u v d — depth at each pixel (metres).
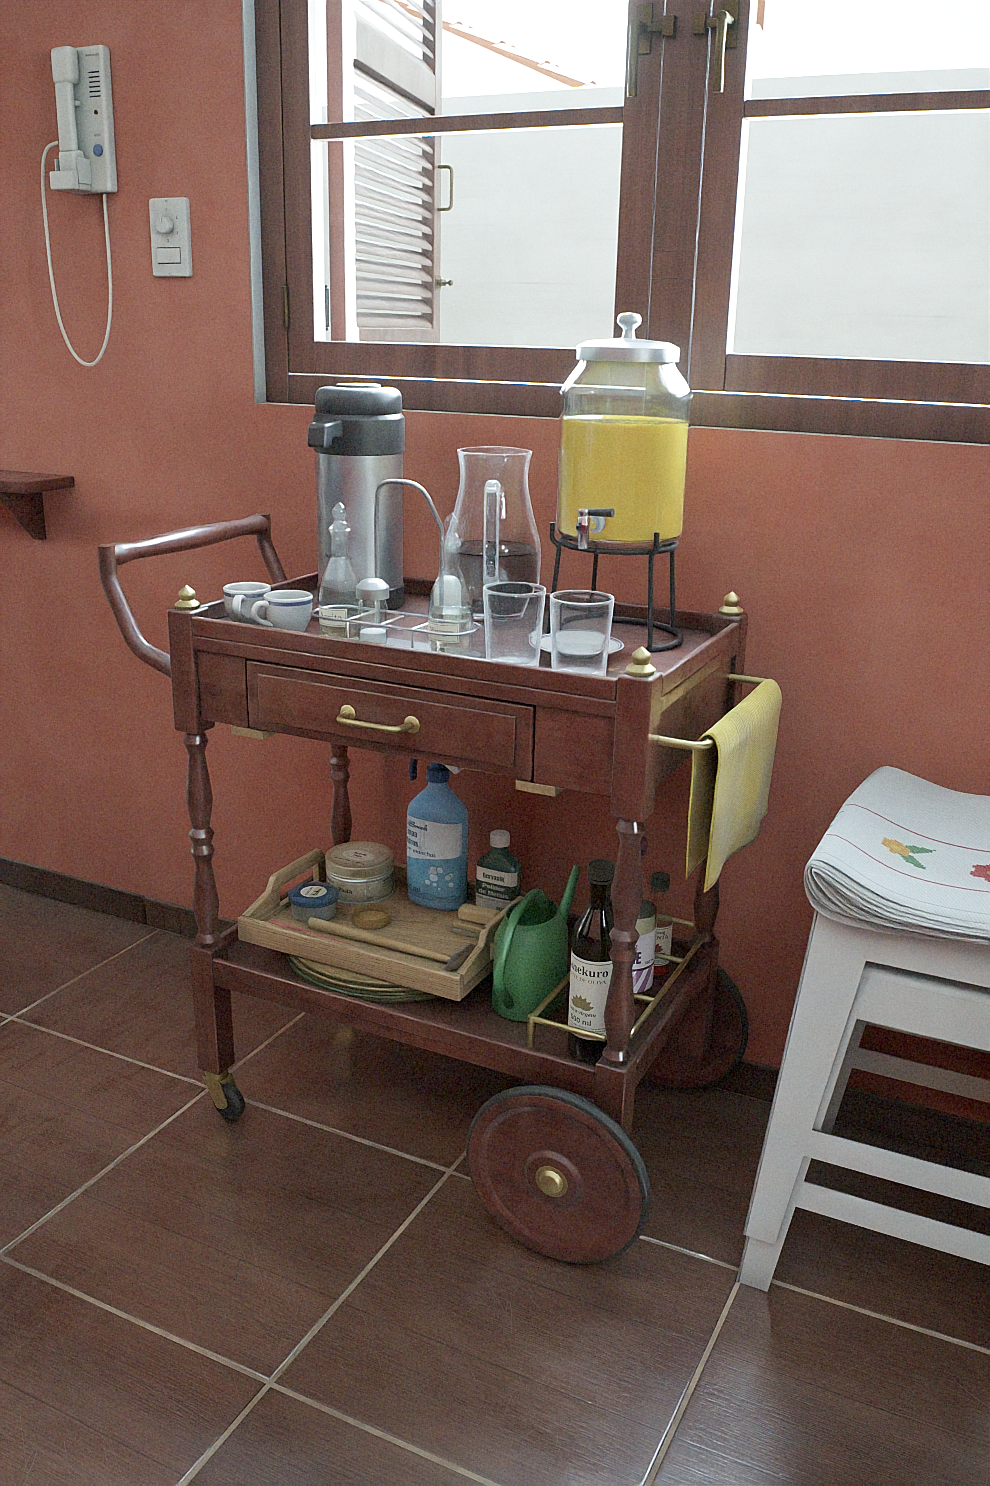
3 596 2.340
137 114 1.910
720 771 1.382
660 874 1.731
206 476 2.047
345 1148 1.774
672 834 1.849
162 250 1.945
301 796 2.149
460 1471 1.270
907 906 1.311
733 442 1.644
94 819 2.400
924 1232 1.413
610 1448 1.299
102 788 2.366
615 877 1.412
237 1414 1.330
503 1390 1.370
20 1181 1.685
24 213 2.063
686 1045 1.827
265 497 2.006
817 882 1.332
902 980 1.366
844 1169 1.750
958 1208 1.673
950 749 1.630
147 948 2.326
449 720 1.445
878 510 1.586
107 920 2.431
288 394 1.968
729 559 1.692
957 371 1.525
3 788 2.495
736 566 1.690
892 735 1.660
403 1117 1.847
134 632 1.643
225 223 1.895
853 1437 1.316
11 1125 1.803
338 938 1.762
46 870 2.496
